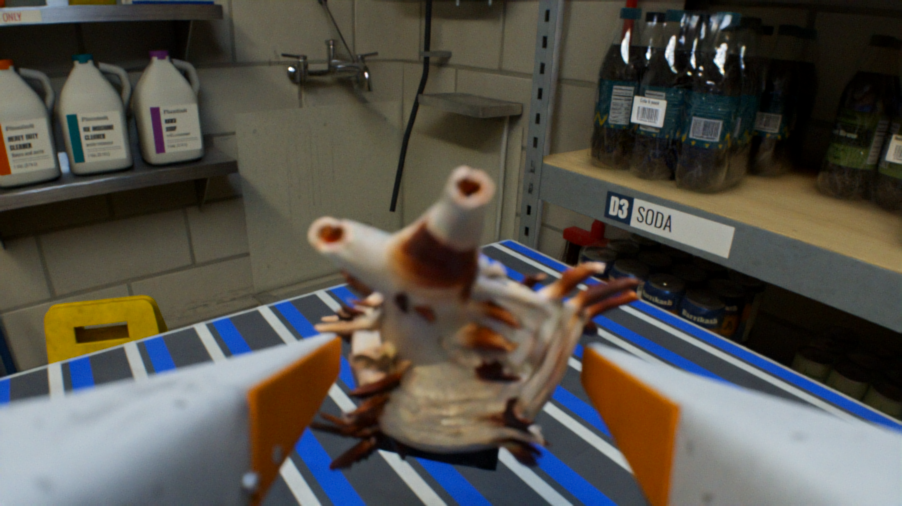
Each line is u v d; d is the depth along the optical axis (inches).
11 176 42.83
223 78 58.73
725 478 2.30
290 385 3.49
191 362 18.75
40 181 44.74
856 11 32.29
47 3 45.35
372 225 79.12
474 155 65.68
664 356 20.49
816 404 17.87
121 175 48.23
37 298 53.70
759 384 18.93
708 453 2.48
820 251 21.75
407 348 4.18
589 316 5.01
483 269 3.39
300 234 71.95
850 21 32.71
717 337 21.93
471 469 14.83
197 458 2.27
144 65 53.01
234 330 20.87
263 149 64.52
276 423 3.22
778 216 25.25
